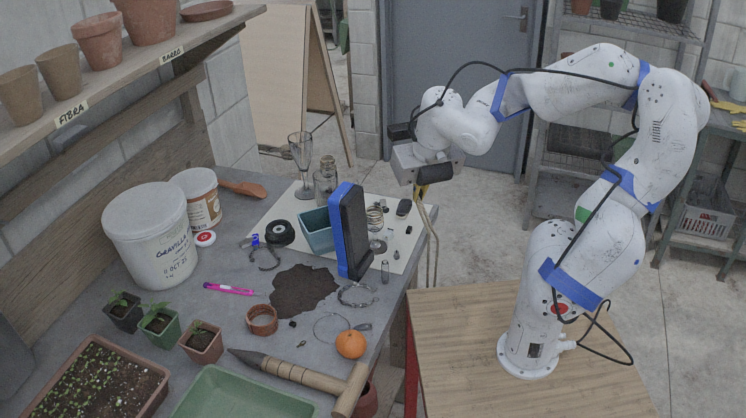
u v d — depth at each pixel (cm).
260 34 232.2
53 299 95.8
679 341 188.1
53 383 78.0
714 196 231.3
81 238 102.3
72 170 90.5
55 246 94.8
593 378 84.2
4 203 75.1
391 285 105.4
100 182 107.2
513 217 265.0
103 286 106.4
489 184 292.1
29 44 80.5
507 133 284.0
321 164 127.2
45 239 91.8
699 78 174.9
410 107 297.0
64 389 77.4
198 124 137.5
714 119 177.2
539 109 71.7
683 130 52.2
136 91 114.6
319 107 284.1
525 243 247.0
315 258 113.2
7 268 82.6
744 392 161.9
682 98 51.4
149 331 87.4
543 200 259.6
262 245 117.5
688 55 208.1
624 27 176.6
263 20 228.8
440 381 86.3
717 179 228.6
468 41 259.0
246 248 116.8
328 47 522.3
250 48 237.3
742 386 164.3
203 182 118.4
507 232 254.8
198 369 87.9
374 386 145.1
